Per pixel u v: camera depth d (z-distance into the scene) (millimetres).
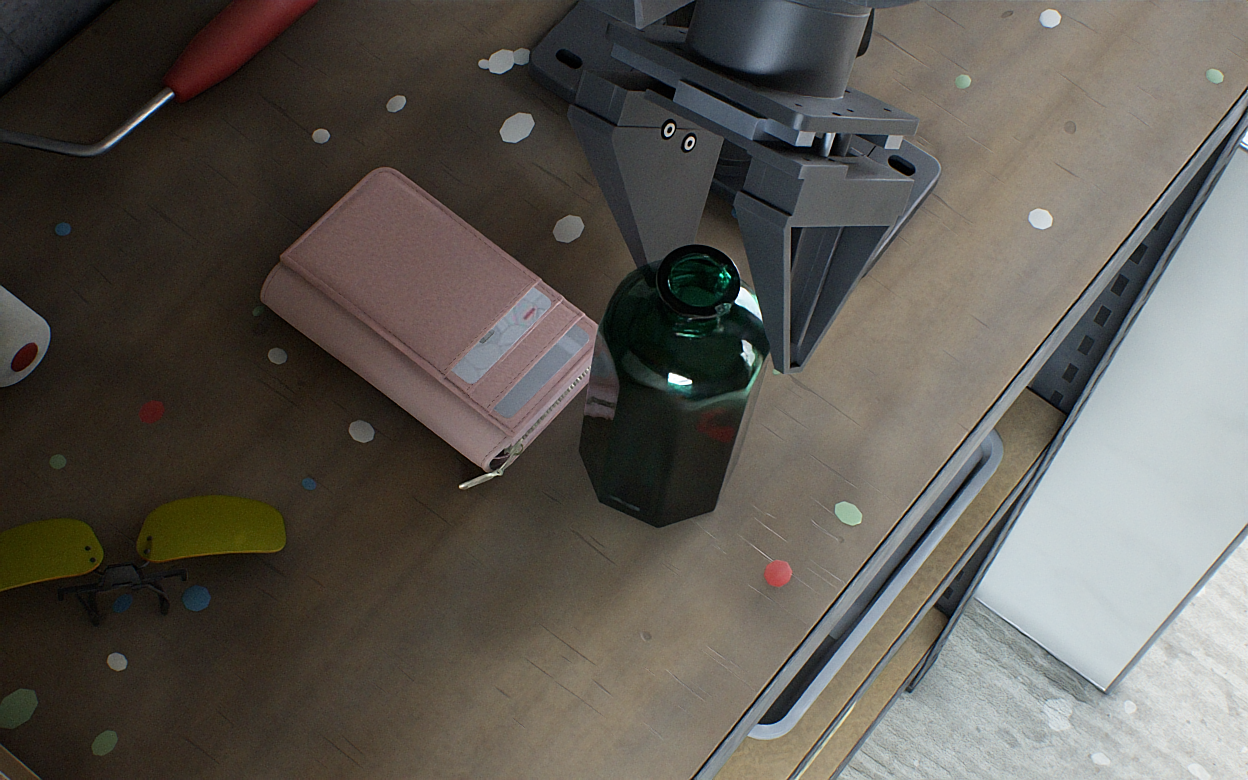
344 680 847
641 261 838
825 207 744
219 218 943
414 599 865
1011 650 1845
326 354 915
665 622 868
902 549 1334
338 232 908
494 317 894
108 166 952
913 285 952
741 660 862
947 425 920
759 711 874
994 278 957
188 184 951
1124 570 1625
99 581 831
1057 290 956
